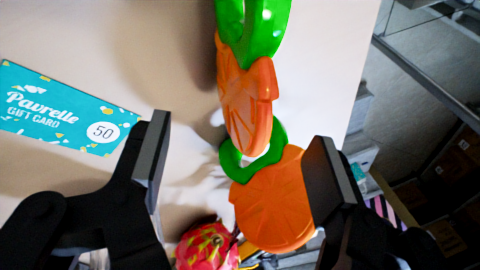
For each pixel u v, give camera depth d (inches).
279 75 8.29
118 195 2.82
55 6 5.00
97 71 6.27
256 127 4.93
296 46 7.64
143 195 3.17
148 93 7.22
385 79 69.58
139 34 5.94
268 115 4.76
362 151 69.48
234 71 5.25
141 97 7.25
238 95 5.29
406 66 27.21
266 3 3.56
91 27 5.50
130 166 3.42
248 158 11.32
